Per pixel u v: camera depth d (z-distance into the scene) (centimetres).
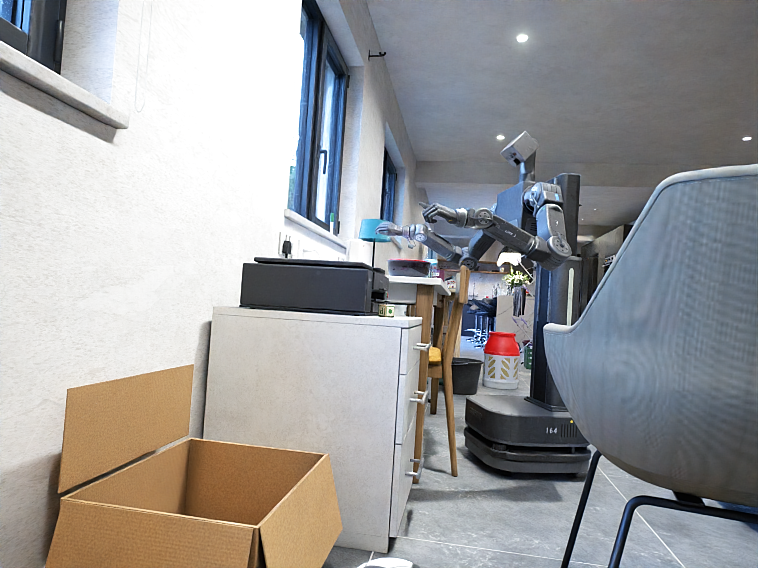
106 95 98.3
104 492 92.4
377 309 147.7
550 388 204.6
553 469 190.3
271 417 134.4
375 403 129.8
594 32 329.7
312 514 98.3
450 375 191.9
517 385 440.8
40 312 84.6
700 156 558.8
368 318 131.1
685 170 590.1
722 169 59.9
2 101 75.6
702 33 323.1
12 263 78.9
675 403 66.5
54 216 86.4
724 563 133.9
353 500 129.6
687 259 63.4
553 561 129.0
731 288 61.2
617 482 195.0
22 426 82.4
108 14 99.1
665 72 376.4
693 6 296.3
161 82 113.6
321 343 133.0
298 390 133.5
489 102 450.5
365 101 326.7
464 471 196.5
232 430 136.1
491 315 852.6
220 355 137.7
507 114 475.2
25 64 76.3
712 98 414.5
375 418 129.6
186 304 129.1
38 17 91.7
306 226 216.0
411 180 607.3
